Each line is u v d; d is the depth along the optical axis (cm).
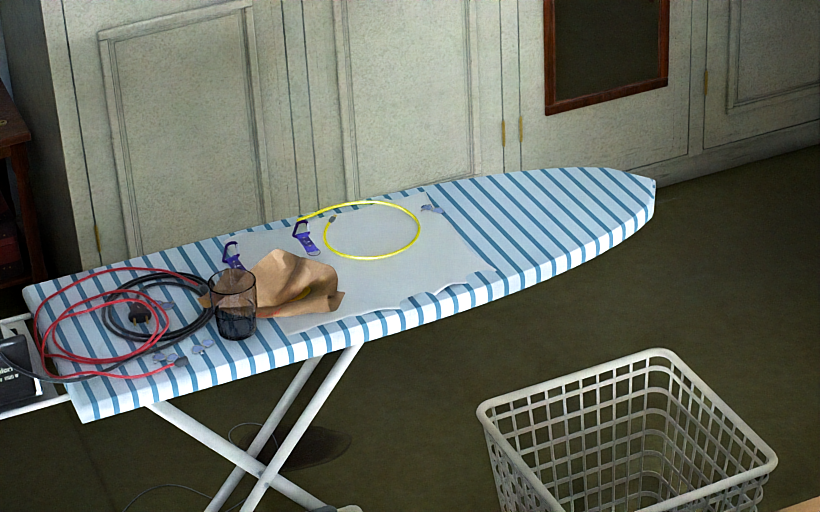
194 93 393.4
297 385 288.1
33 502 367.5
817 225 448.9
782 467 366.4
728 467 367.5
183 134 397.1
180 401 396.6
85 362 256.2
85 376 251.2
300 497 294.4
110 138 390.0
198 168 402.9
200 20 385.8
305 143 412.2
